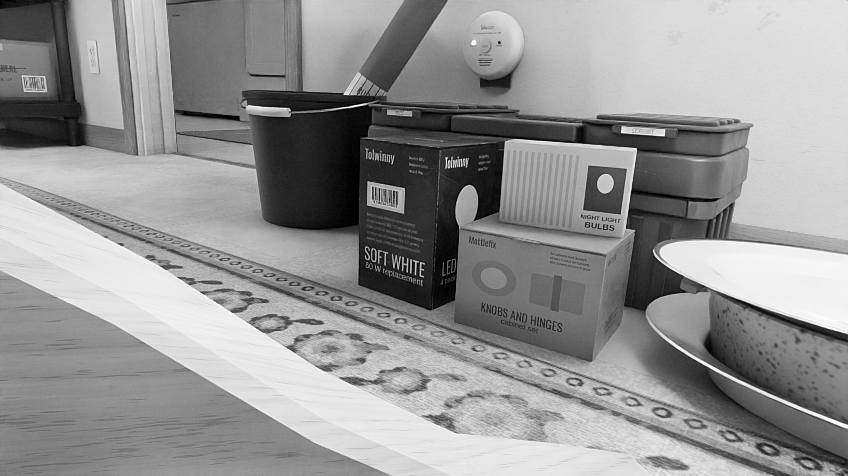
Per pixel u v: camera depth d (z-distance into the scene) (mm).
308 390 209
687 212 652
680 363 583
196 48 3945
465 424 447
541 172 626
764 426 475
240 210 1190
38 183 1390
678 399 513
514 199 645
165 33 1948
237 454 189
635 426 454
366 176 724
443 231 680
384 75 1044
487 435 434
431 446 228
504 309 620
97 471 181
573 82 986
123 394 176
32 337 166
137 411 178
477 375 525
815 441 445
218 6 3711
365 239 746
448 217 682
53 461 177
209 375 181
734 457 420
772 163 830
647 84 914
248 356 199
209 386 181
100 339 170
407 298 715
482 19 1021
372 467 201
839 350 415
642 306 717
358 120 1024
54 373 170
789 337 444
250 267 803
